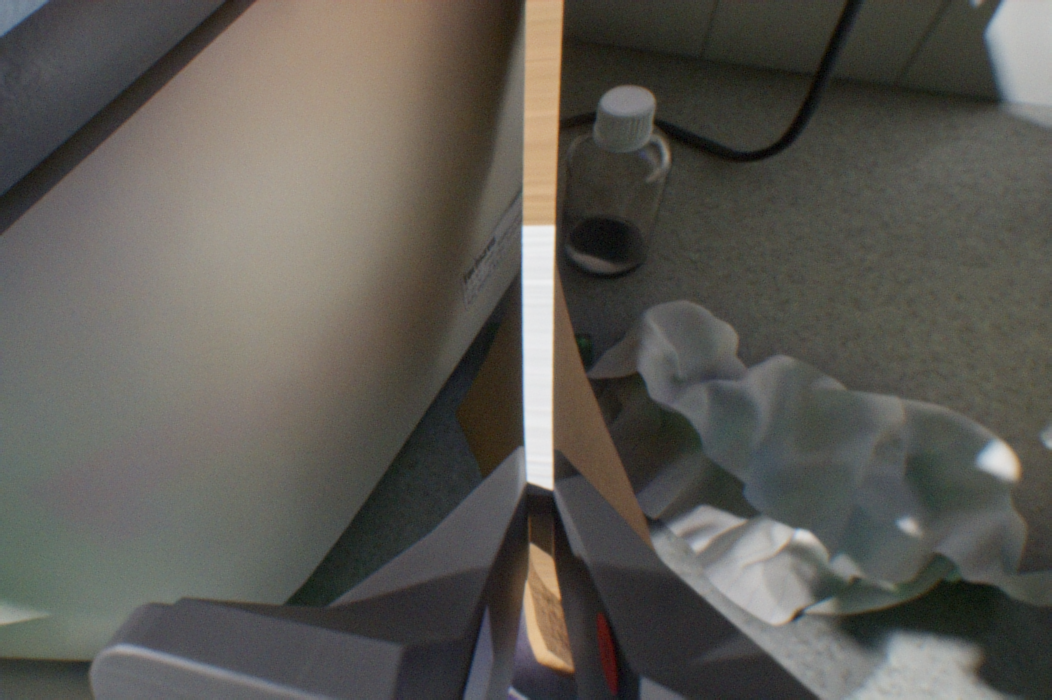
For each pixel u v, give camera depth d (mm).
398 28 143
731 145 335
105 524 136
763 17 339
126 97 108
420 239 198
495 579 77
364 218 165
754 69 362
